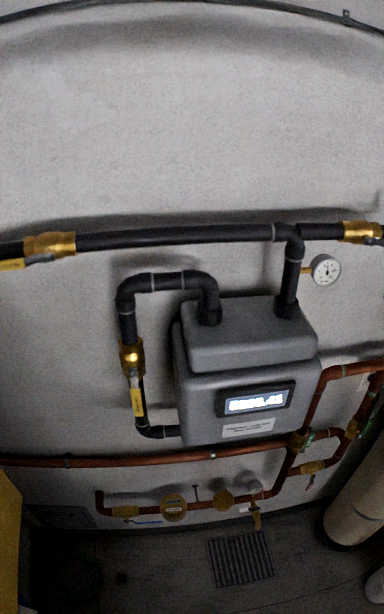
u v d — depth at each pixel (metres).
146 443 1.154
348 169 0.709
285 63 0.564
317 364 0.720
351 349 1.034
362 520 1.271
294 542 1.616
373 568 1.379
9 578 0.556
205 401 0.712
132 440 1.135
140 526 1.618
